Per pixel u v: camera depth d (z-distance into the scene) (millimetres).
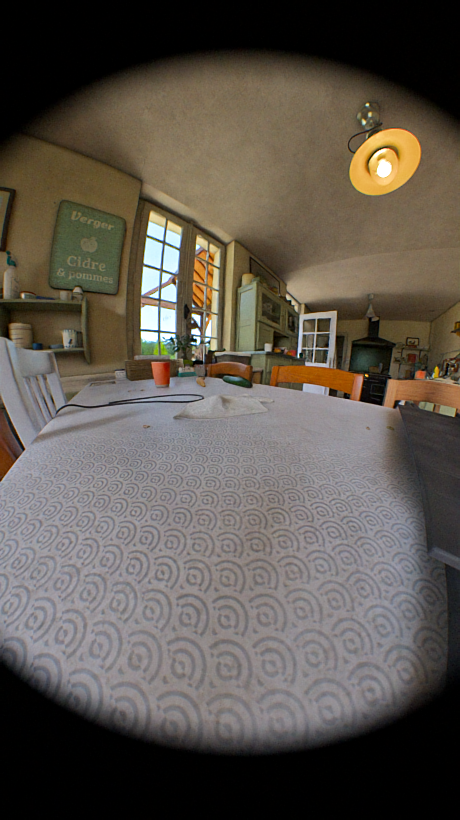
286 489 109
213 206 835
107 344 791
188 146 334
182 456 147
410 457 133
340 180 487
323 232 1033
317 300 2748
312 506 91
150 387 550
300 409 328
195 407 277
